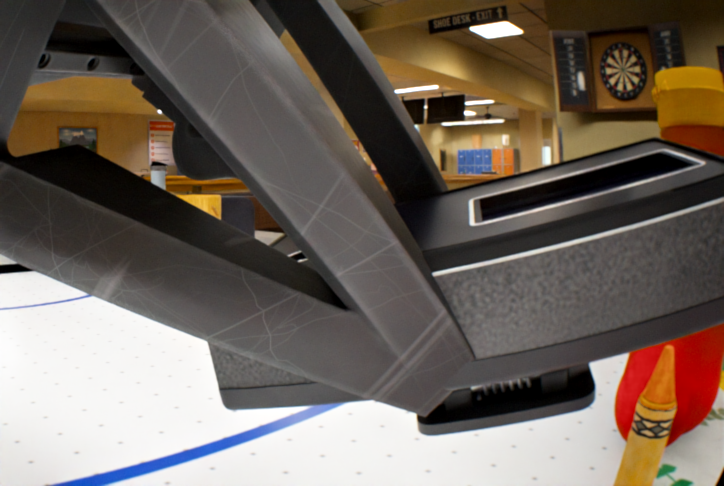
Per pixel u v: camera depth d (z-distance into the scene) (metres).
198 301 0.060
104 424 0.300
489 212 0.075
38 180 0.063
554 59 3.545
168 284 0.060
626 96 2.951
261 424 0.294
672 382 0.108
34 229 0.062
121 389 0.356
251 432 0.285
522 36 5.827
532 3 4.530
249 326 0.059
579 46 3.213
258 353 0.060
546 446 0.212
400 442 0.253
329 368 0.059
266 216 3.113
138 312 0.062
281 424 0.292
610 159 0.066
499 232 0.054
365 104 0.100
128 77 0.136
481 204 0.076
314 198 0.052
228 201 0.823
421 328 0.055
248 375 0.071
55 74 0.115
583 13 3.216
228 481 0.233
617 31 2.929
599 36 3.114
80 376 0.381
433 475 0.214
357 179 0.051
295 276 0.061
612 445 0.190
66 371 0.391
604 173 0.064
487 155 15.950
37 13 0.070
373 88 0.099
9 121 0.082
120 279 0.061
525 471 0.196
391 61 5.944
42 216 0.062
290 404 0.068
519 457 0.210
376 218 0.051
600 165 0.065
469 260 0.054
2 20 0.066
